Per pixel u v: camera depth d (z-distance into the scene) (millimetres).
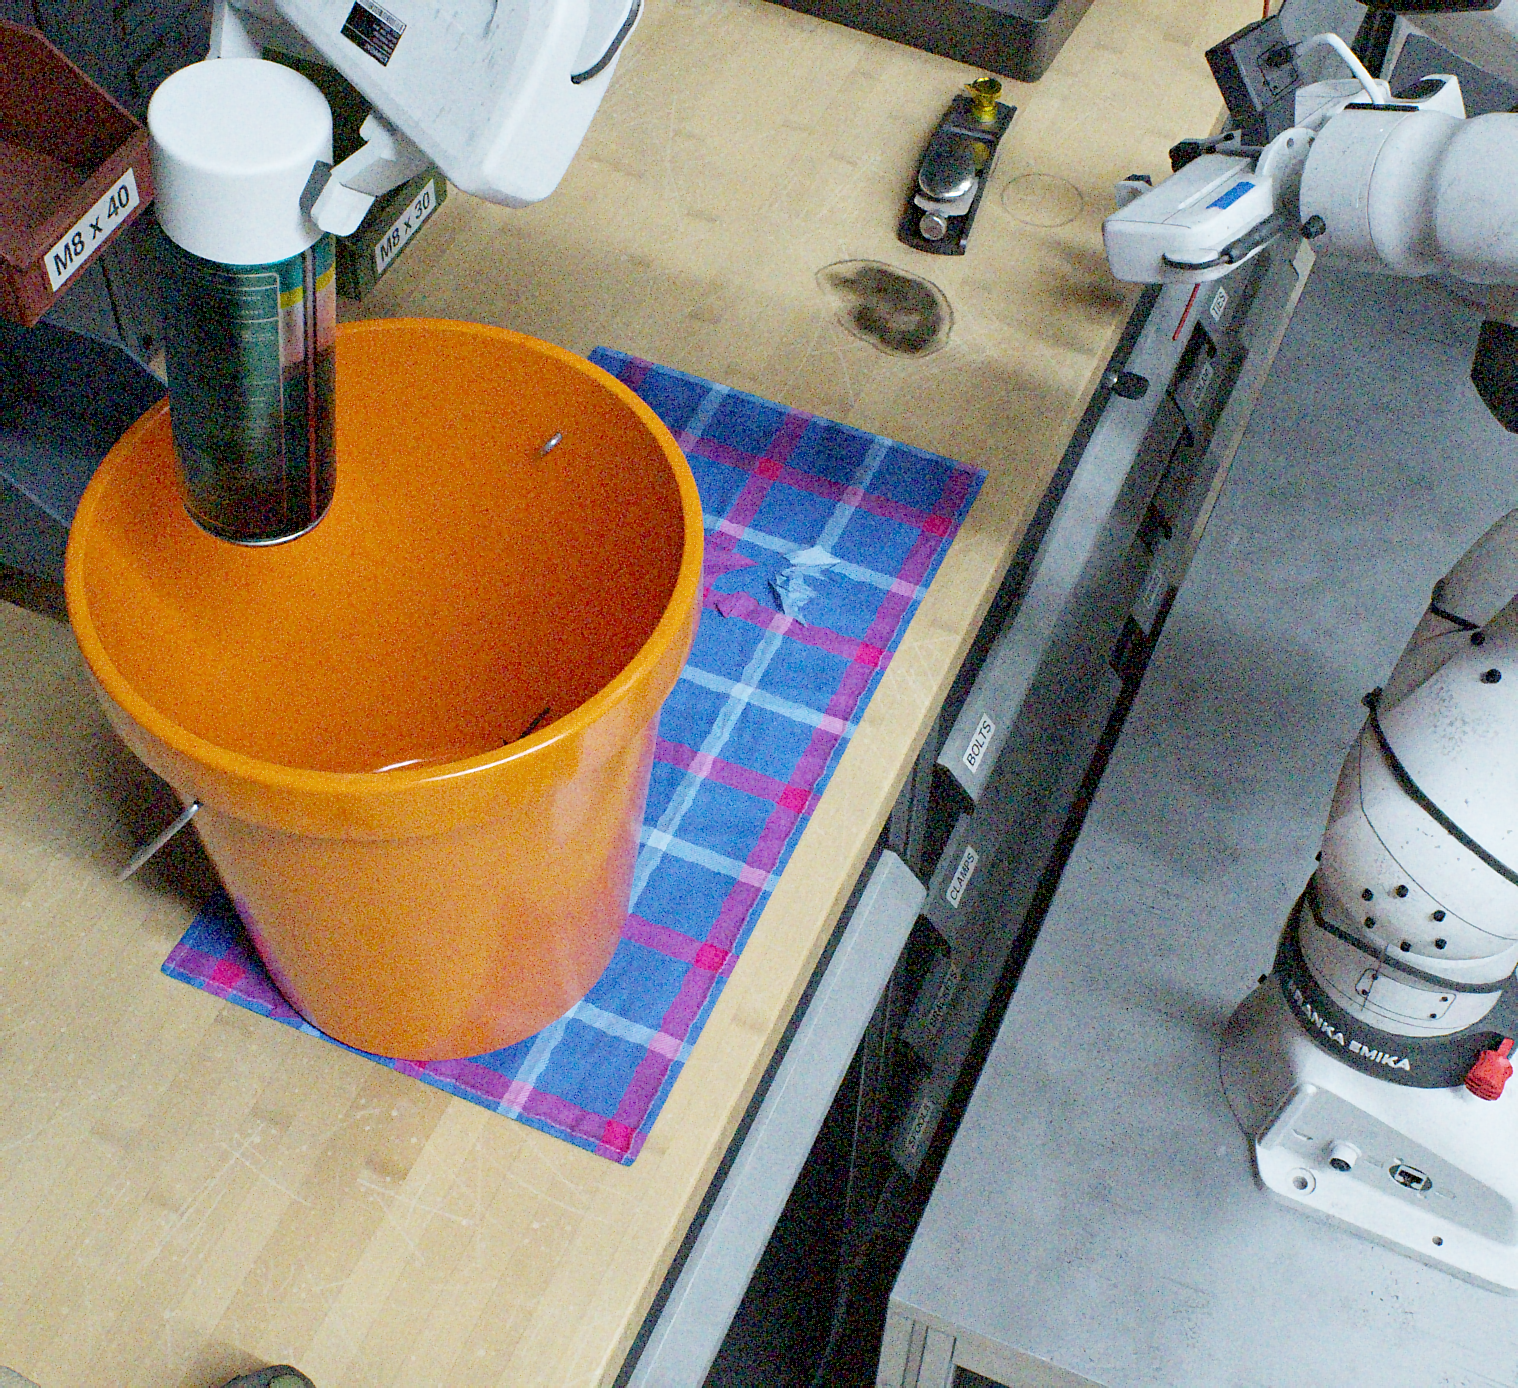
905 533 1307
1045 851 2020
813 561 1289
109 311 1322
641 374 1386
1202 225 1228
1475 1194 1205
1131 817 1417
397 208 1303
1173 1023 1324
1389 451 1627
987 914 1760
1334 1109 1211
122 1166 1046
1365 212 1193
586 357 1396
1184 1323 1207
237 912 1042
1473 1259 1224
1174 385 1995
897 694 1232
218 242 753
